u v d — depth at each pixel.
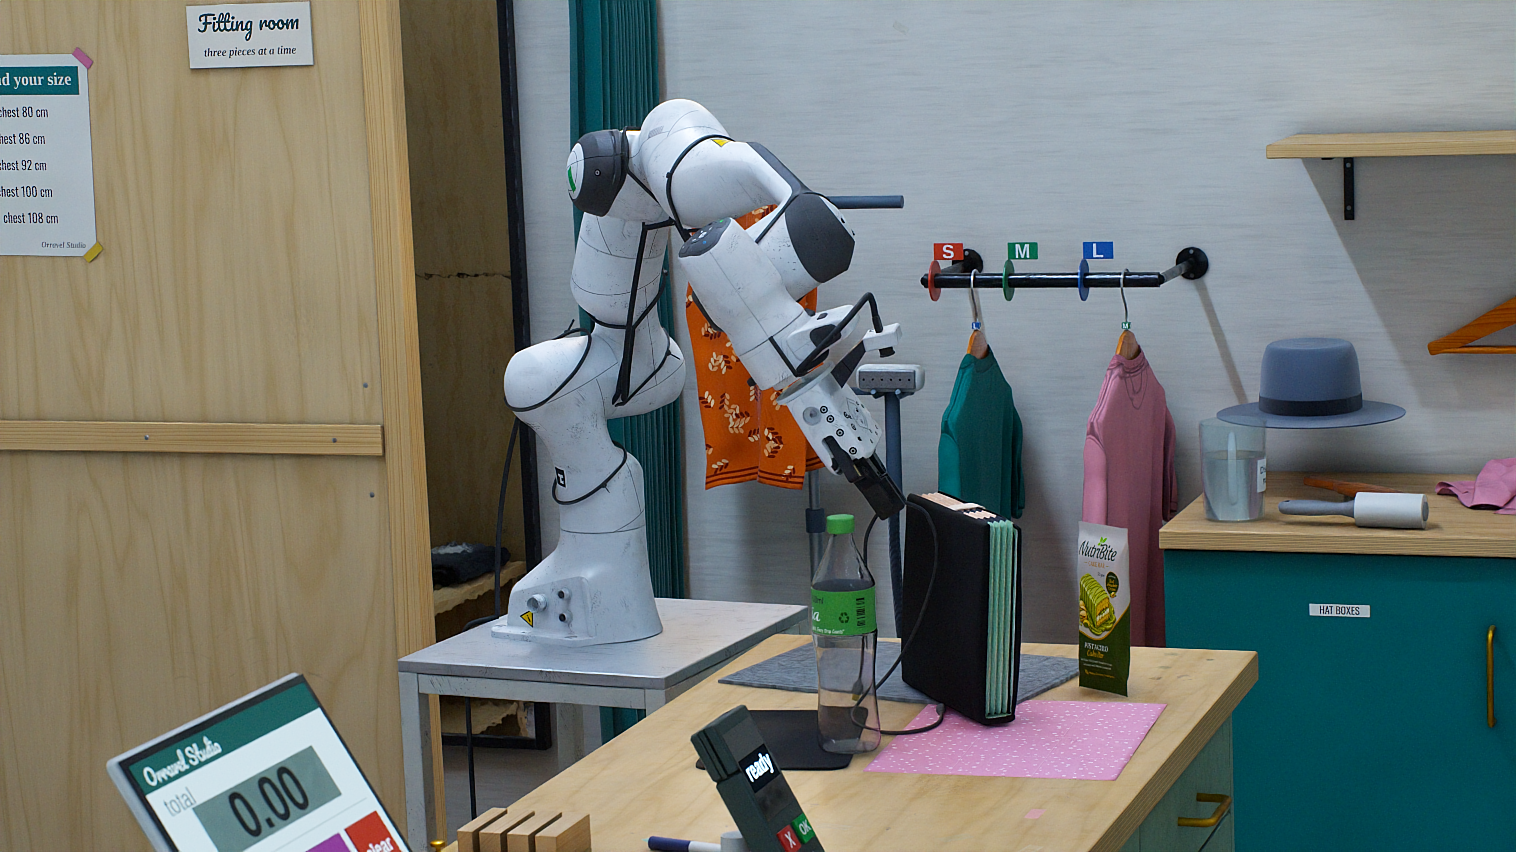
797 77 5.397
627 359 3.887
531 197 5.602
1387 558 4.639
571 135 5.174
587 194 3.727
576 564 3.980
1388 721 4.676
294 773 2.178
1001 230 5.316
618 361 3.951
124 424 4.613
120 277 4.589
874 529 5.477
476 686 3.888
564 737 4.312
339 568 4.540
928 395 5.405
